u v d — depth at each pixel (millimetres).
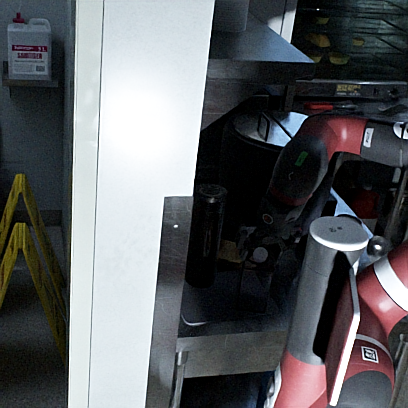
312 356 973
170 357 1292
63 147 3233
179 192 1121
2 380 2459
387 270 1129
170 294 1218
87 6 935
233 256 1690
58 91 3139
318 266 910
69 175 1139
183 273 1202
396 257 1128
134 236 1142
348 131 1303
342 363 862
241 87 1283
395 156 1265
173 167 1095
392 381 1033
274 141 1704
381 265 1144
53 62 3068
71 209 1101
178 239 1163
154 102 1032
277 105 2031
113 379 1288
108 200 1096
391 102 3075
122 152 1060
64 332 2586
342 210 2035
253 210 1763
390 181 3864
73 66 1001
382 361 1035
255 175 1710
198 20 986
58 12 2966
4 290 2230
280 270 1695
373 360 1026
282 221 1287
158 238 1155
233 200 1793
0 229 2751
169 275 1196
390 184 3875
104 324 1218
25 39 2966
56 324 2430
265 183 1709
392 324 1150
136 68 999
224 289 1587
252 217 1776
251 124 1797
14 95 3099
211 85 1266
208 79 1259
